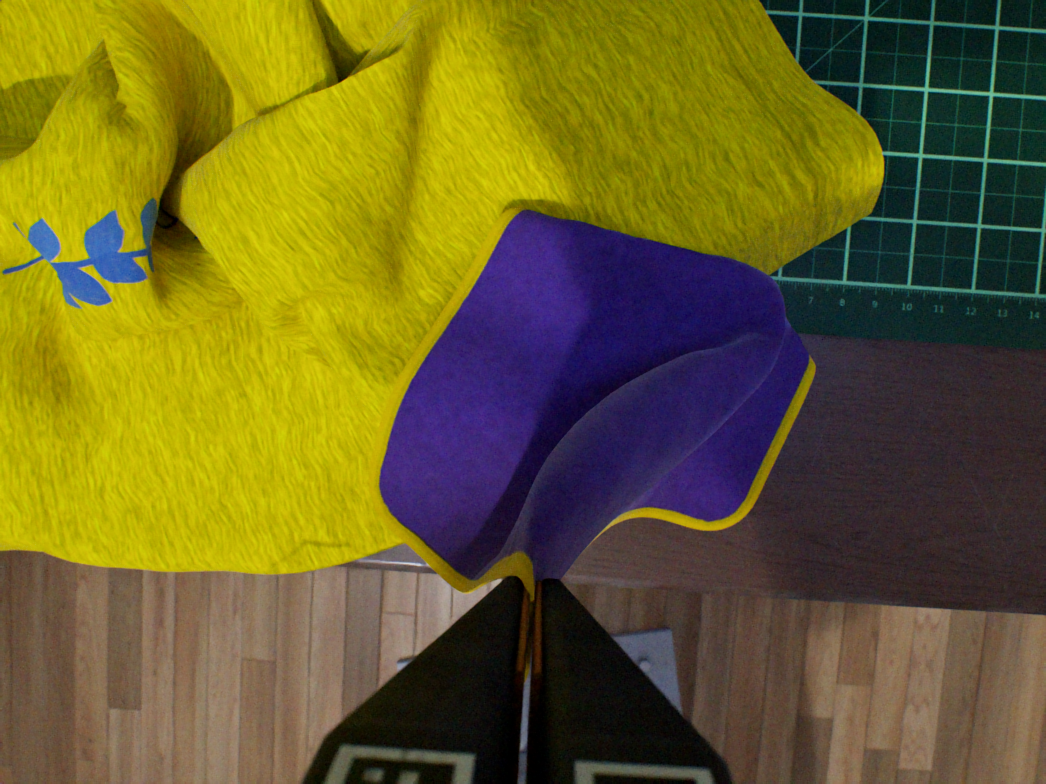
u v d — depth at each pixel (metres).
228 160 0.241
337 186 0.236
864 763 1.184
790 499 0.294
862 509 0.293
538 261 0.260
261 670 1.204
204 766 1.219
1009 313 0.283
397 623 1.192
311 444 0.294
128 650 1.209
